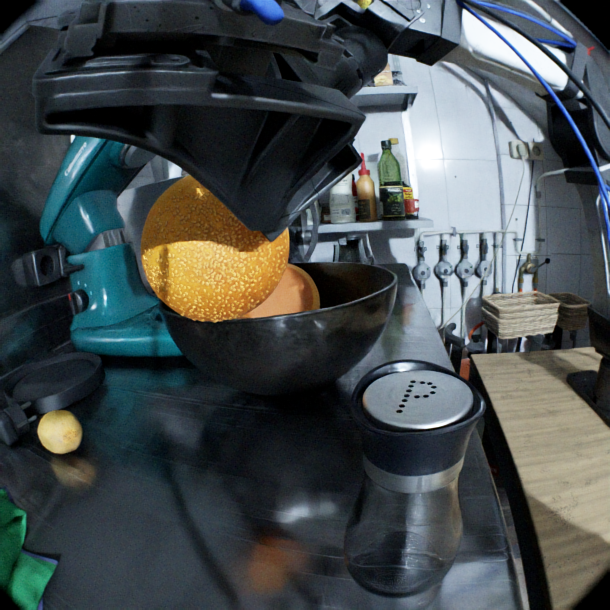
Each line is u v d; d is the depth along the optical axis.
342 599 0.151
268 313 0.439
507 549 0.157
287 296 0.444
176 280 0.219
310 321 0.274
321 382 0.330
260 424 0.340
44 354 0.569
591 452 0.306
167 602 0.147
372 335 0.321
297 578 0.168
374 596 0.149
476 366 0.586
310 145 0.131
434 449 0.115
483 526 0.181
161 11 0.067
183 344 0.313
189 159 0.111
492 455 0.920
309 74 0.188
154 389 0.427
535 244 1.228
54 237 0.553
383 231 1.400
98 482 0.254
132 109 0.090
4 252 0.519
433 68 1.150
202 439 0.320
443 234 1.313
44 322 0.578
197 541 0.199
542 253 1.230
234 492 0.249
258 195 0.149
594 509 0.226
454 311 1.430
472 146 1.220
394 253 1.416
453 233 1.301
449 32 0.223
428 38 0.237
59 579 0.145
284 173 0.142
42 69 0.058
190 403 0.389
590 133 0.247
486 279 1.321
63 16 0.059
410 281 0.846
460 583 0.144
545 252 1.225
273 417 0.350
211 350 0.292
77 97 0.065
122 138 0.084
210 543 0.198
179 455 0.296
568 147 0.297
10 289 0.539
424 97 1.201
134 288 0.623
